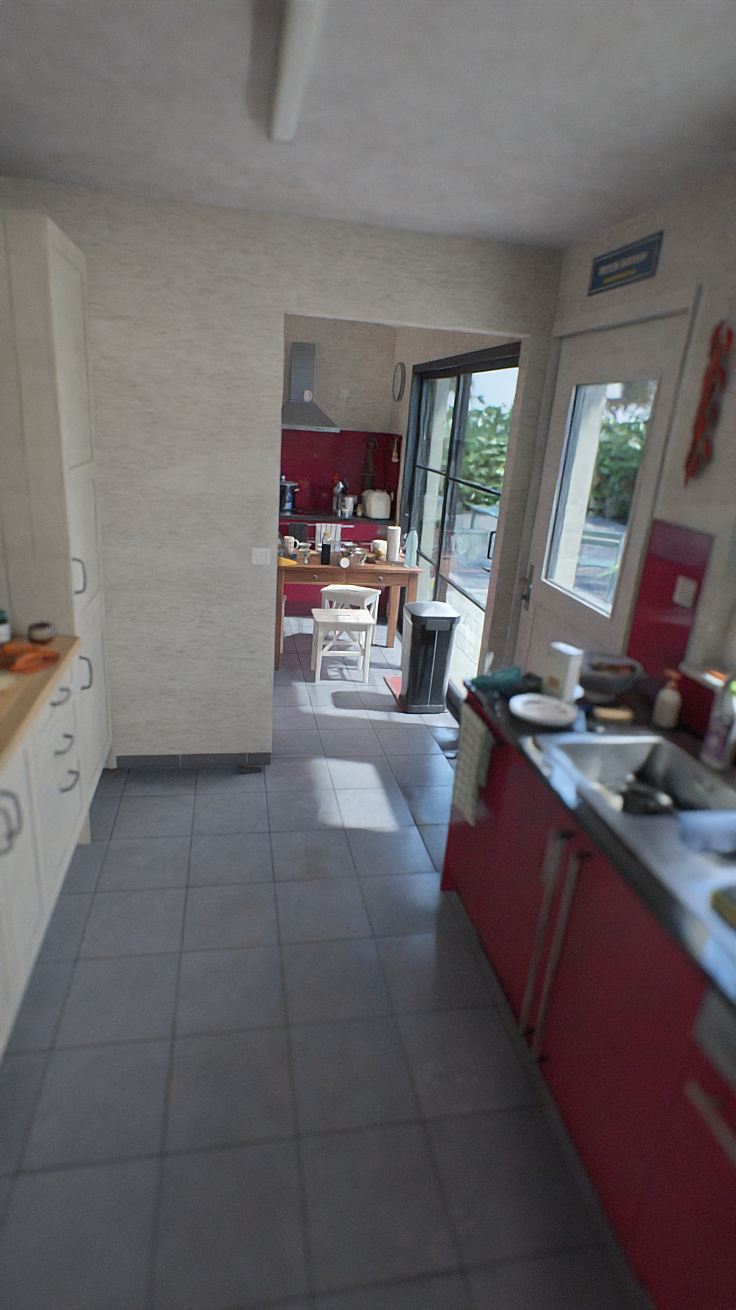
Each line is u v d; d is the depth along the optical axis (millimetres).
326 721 4066
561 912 1699
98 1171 1617
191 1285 1421
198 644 3246
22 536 2355
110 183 2496
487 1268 1487
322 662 5022
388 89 1623
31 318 2142
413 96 1648
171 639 3214
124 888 2556
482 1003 2167
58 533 2372
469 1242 1531
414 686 4189
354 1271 1464
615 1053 1459
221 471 2999
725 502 1978
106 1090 1807
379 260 2830
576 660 2138
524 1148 1740
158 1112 1761
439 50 1435
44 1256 1450
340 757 3652
